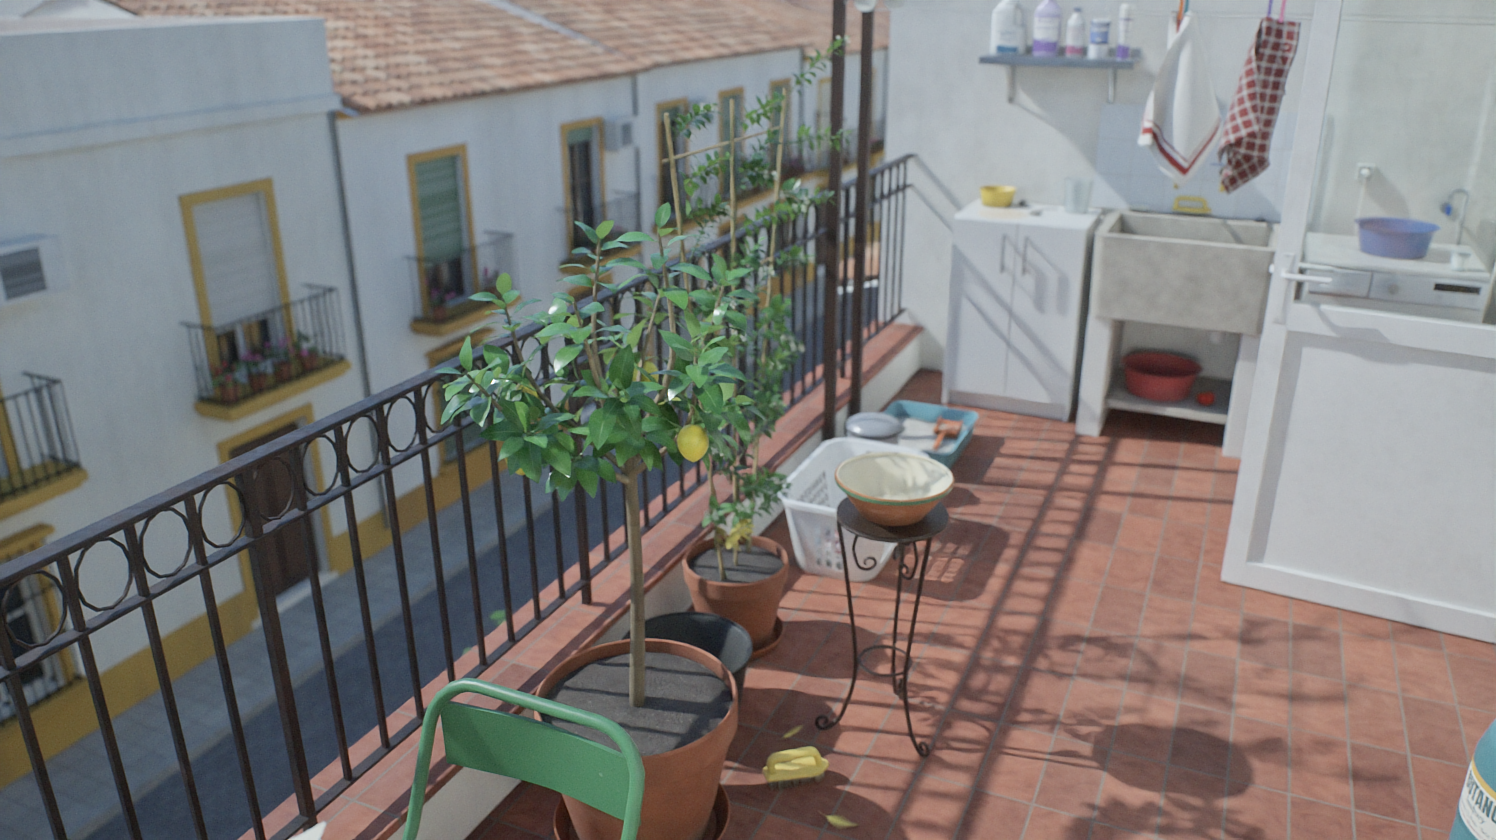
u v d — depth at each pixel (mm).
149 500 1735
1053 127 4907
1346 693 3005
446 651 2489
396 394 2185
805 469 3768
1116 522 3968
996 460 4482
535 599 2791
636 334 2353
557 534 2839
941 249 5302
